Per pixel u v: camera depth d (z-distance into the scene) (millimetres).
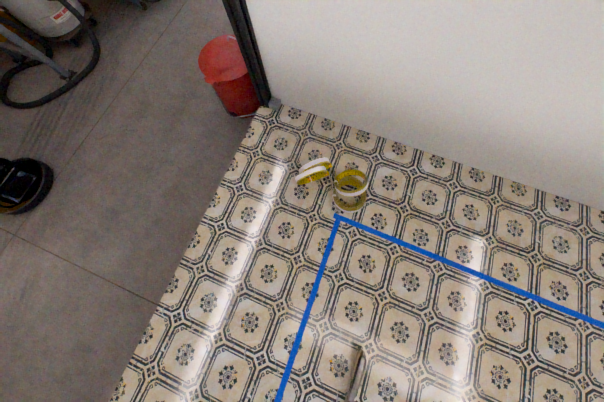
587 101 376
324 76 562
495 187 658
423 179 670
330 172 683
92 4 2028
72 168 1537
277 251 615
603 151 453
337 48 470
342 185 649
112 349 1207
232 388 524
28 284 1316
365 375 527
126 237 1388
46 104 1704
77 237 1393
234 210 652
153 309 1263
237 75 1257
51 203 1464
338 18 409
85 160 1554
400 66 452
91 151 1574
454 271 591
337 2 384
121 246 1372
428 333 550
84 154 1568
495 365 528
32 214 1444
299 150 707
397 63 448
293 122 738
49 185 1476
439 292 577
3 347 1220
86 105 1694
